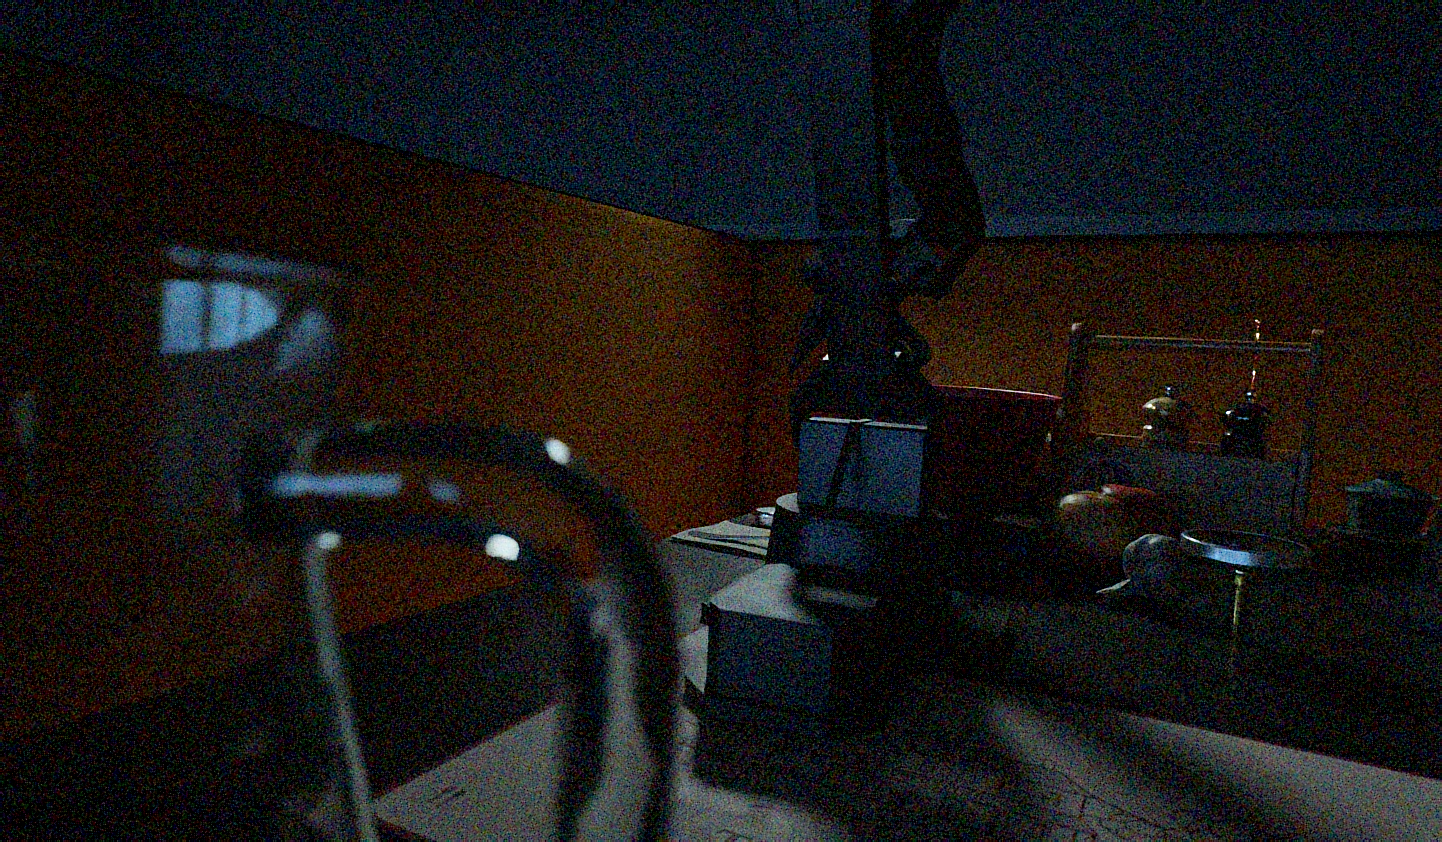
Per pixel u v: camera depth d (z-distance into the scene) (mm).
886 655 529
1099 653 593
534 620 604
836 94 520
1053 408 936
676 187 2207
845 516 585
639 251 1608
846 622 451
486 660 527
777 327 1966
